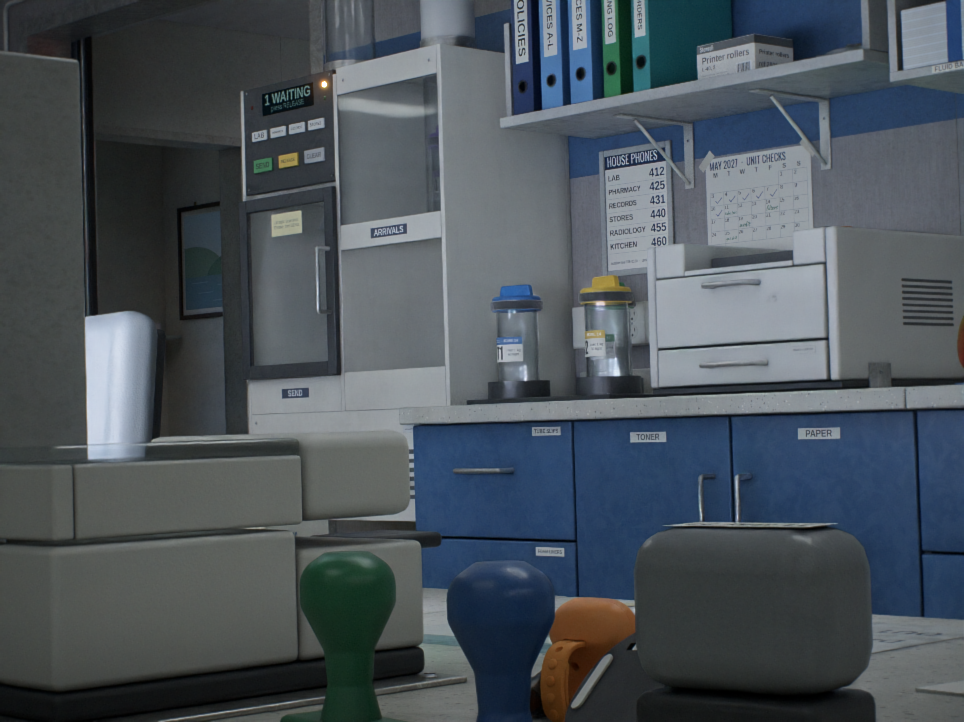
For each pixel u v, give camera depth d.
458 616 0.608
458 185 4.155
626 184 4.257
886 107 3.774
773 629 0.518
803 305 3.309
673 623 0.538
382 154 4.469
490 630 0.603
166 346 11.772
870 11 3.483
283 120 4.525
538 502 3.717
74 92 1.076
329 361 4.377
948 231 3.673
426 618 1.231
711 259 3.559
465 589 0.607
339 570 0.678
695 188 4.122
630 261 4.248
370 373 4.299
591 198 4.340
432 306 4.553
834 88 3.752
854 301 3.296
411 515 4.200
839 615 0.521
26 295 1.050
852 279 3.295
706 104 3.898
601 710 0.691
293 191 4.517
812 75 3.602
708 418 3.415
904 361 3.387
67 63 1.073
